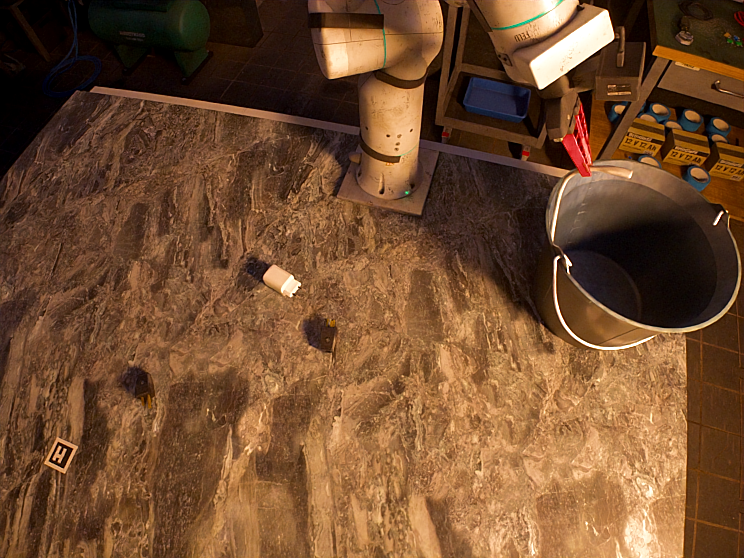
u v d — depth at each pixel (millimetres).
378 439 745
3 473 721
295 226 963
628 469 703
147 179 1046
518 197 984
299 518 687
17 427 762
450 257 914
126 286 903
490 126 1974
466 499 694
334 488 709
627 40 1790
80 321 867
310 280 897
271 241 946
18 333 856
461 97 2074
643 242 812
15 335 854
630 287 861
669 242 762
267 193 1010
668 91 1915
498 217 959
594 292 858
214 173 1046
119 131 1135
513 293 870
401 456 730
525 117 2000
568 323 740
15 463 730
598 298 852
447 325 842
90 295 895
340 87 2333
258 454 737
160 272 917
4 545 661
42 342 846
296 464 728
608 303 846
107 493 707
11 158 2191
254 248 938
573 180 726
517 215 960
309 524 683
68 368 818
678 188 710
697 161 1713
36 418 770
